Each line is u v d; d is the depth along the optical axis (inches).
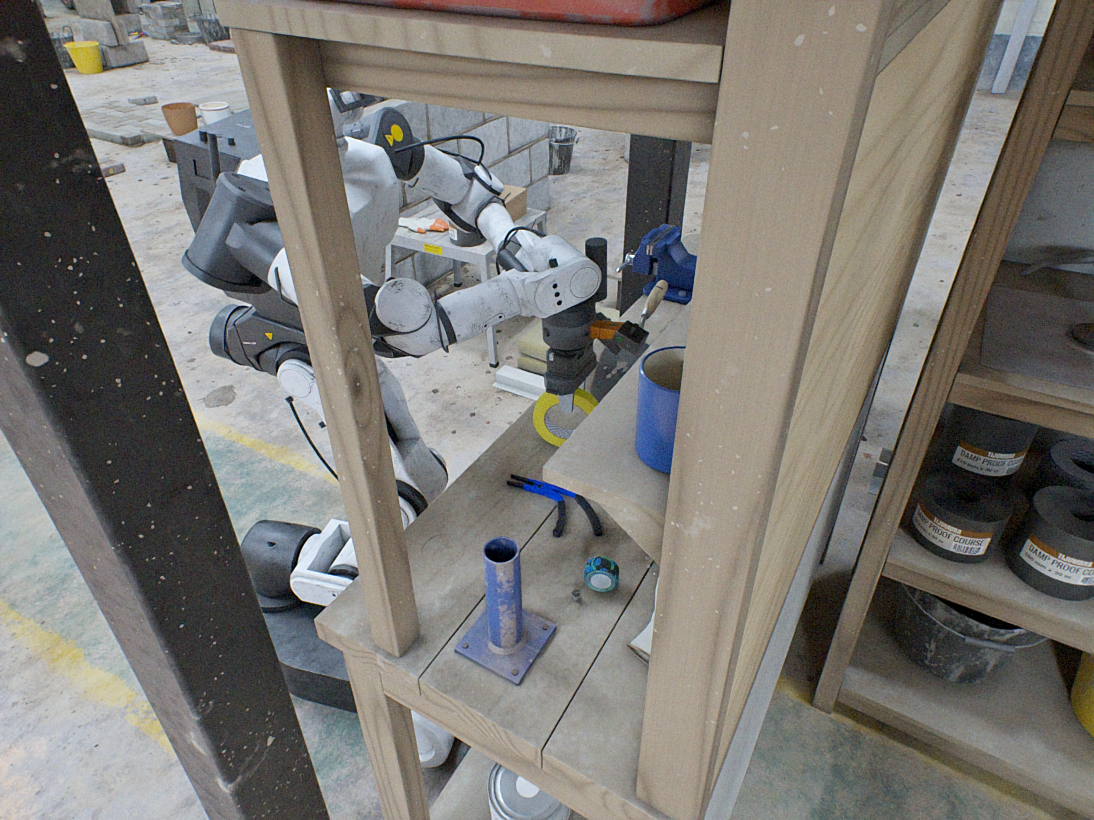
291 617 73.62
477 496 47.74
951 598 58.02
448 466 102.08
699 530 22.22
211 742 40.02
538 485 48.10
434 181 59.72
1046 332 52.57
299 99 22.54
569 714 35.32
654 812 31.74
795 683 74.21
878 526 57.88
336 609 40.62
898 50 17.06
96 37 313.40
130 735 71.43
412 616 37.81
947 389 49.69
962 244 158.90
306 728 71.29
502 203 63.73
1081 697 65.18
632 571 42.40
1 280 24.72
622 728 34.73
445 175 59.97
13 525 94.82
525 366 120.84
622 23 17.08
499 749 37.03
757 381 18.53
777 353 17.85
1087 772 62.51
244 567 38.11
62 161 25.25
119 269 27.91
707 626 24.24
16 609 84.02
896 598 76.80
